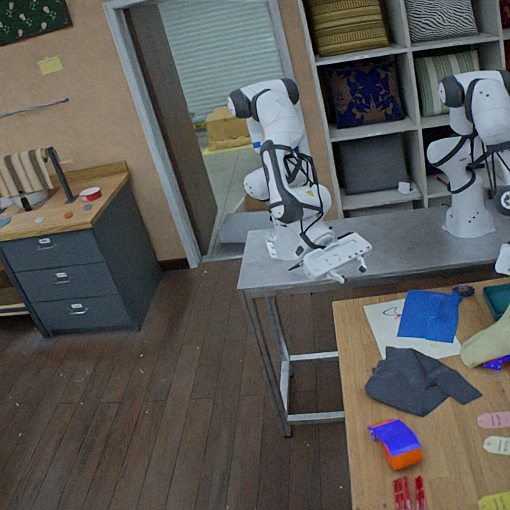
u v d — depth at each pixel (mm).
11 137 3395
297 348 2679
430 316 1407
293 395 2362
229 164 5809
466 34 2493
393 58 2853
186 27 6749
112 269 2924
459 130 1501
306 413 2236
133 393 2608
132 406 2515
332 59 2526
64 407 2596
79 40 3016
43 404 2647
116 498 1973
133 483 2040
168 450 2191
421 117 2764
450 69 2600
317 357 2391
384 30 2578
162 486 2000
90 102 3214
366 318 1474
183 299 3381
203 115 7373
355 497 932
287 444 2089
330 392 2325
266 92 1434
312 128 3149
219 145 6403
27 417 2565
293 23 2842
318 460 1971
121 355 2943
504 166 1266
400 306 1486
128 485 2033
